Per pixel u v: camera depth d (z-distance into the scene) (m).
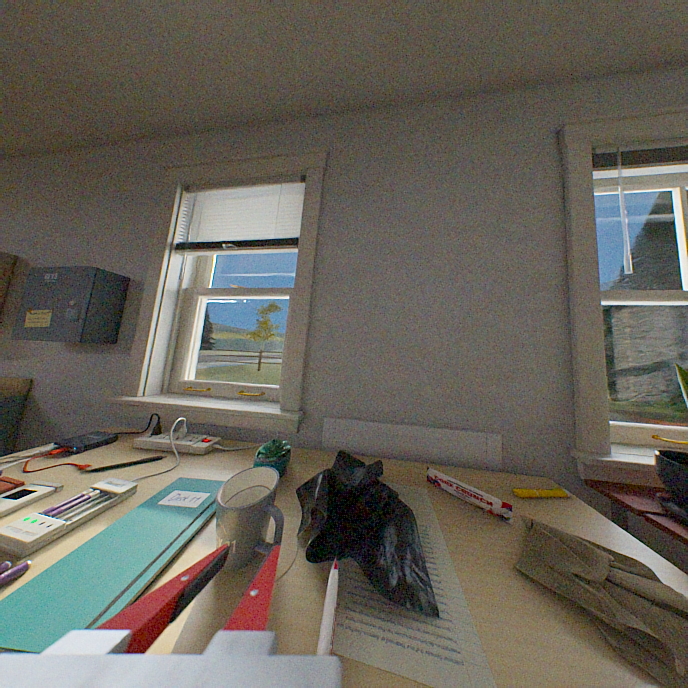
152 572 0.212
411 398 0.520
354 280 0.582
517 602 0.206
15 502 0.293
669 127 0.494
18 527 0.247
